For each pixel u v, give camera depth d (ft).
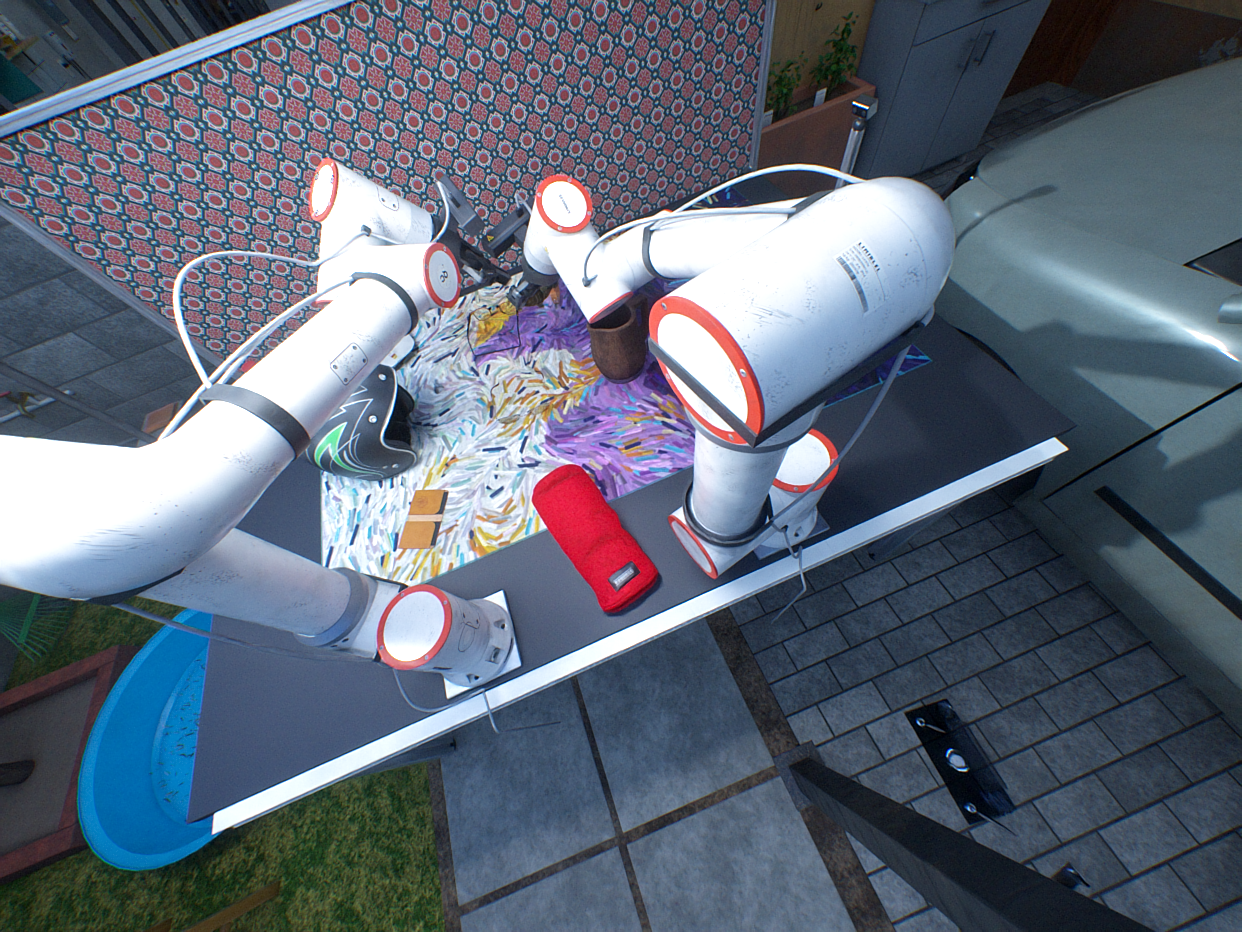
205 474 1.066
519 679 2.530
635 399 3.373
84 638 6.721
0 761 5.720
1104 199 3.492
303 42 2.783
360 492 3.415
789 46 6.659
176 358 7.134
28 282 5.716
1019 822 3.907
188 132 2.914
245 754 2.594
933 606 4.861
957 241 4.105
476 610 2.366
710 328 0.828
